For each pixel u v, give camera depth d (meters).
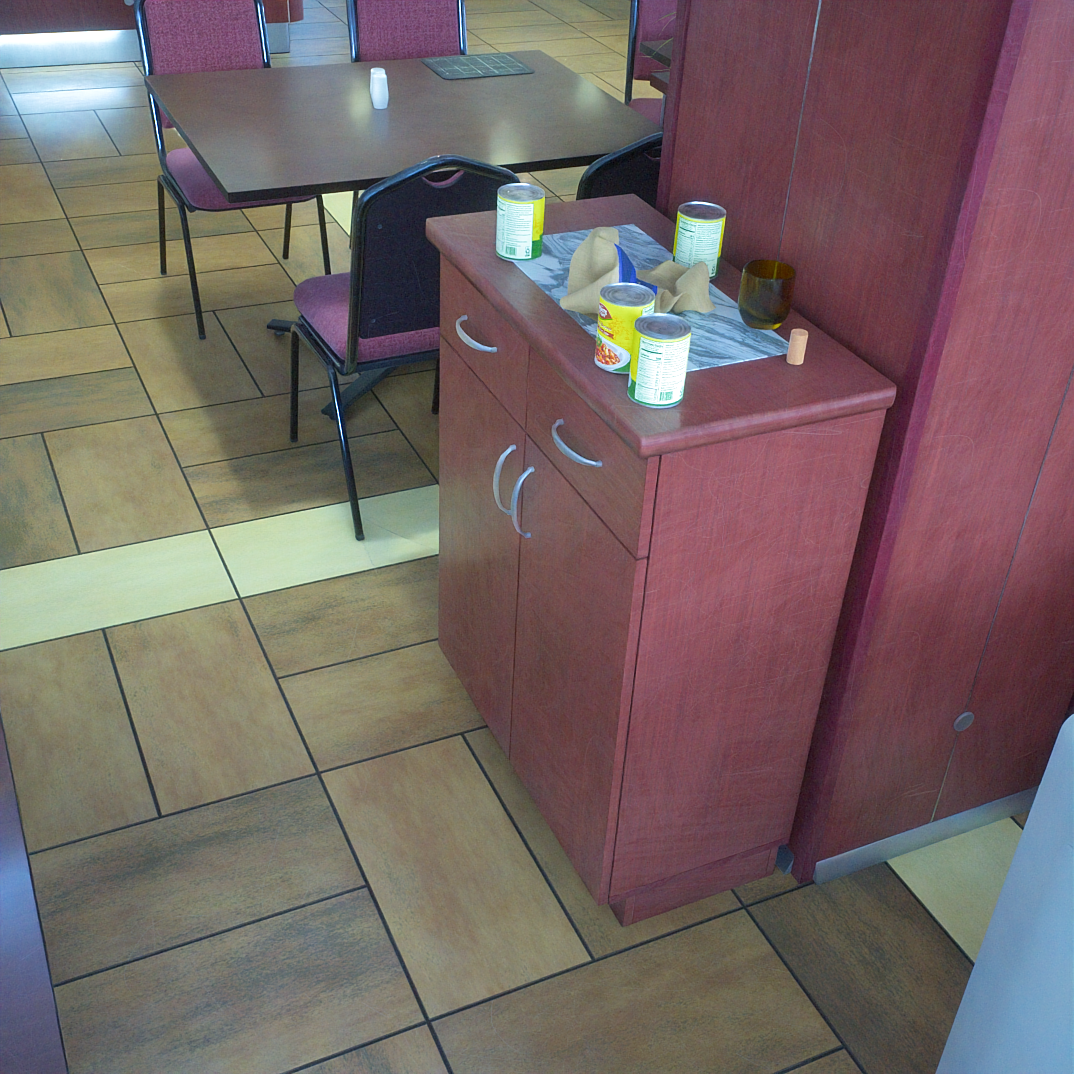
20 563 3.126
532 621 2.266
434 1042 2.137
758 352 1.914
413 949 2.281
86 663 2.847
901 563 2.064
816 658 2.139
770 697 2.144
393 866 2.429
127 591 3.059
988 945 1.776
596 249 1.962
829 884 2.448
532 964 2.268
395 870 2.421
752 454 1.825
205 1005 2.173
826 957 2.313
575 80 3.982
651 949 2.307
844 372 1.879
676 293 1.993
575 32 7.377
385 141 3.443
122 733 2.678
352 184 3.206
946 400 1.902
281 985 2.210
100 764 2.604
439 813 2.541
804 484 1.903
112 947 2.257
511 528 2.266
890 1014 2.226
